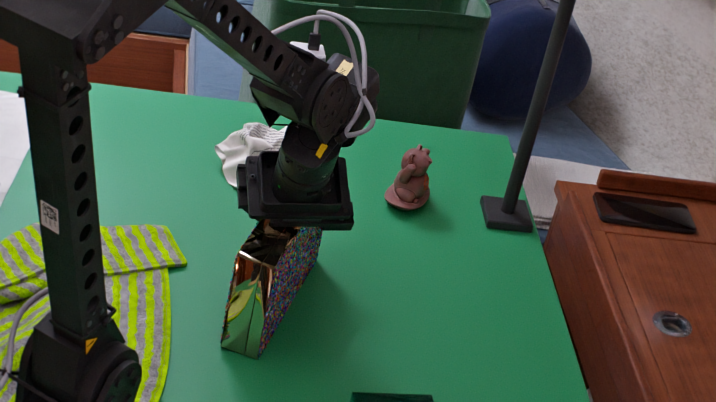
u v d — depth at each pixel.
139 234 1.655
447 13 2.158
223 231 1.719
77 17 0.953
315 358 1.555
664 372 1.849
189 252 1.670
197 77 2.506
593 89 2.730
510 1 2.506
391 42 2.171
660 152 2.568
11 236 1.573
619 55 2.693
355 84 1.440
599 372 1.963
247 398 1.479
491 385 1.575
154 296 1.582
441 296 1.696
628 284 2.003
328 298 1.650
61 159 1.025
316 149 1.422
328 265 1.703
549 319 1.700
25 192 1.704
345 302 1.650
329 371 1.542
